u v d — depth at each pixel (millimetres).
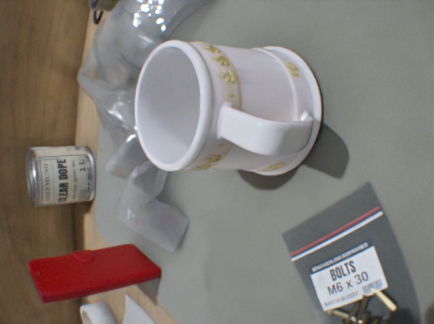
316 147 236
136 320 501
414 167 179
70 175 543
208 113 175
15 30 506
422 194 175
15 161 584
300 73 227
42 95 589
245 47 284
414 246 178
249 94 192
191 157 186
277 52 239
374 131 201
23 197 614
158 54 210
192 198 353
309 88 226
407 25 172
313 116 227
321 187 234
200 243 347
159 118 242
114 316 584
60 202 556
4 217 590
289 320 258
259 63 208
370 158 204
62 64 598
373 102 200
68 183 542
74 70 620
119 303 552
